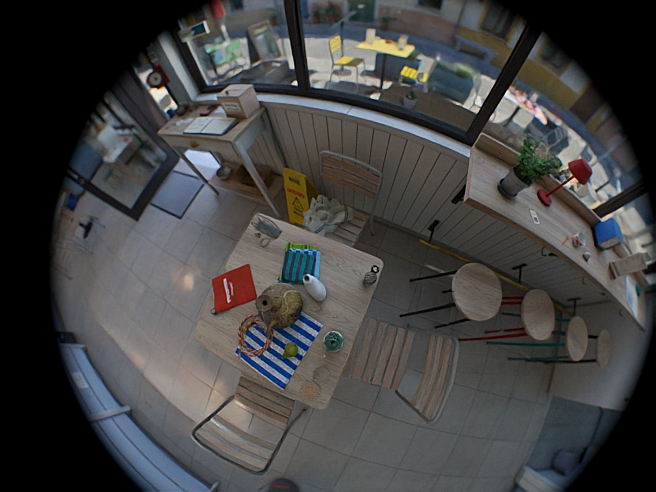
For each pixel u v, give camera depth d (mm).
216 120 878
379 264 870
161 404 1191
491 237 1268
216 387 1305
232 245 1644
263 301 619
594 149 2992
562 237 615
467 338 1356
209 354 1375
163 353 1333
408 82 2519
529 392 1360
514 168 567
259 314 721
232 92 751
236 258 851
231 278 818
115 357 1240
